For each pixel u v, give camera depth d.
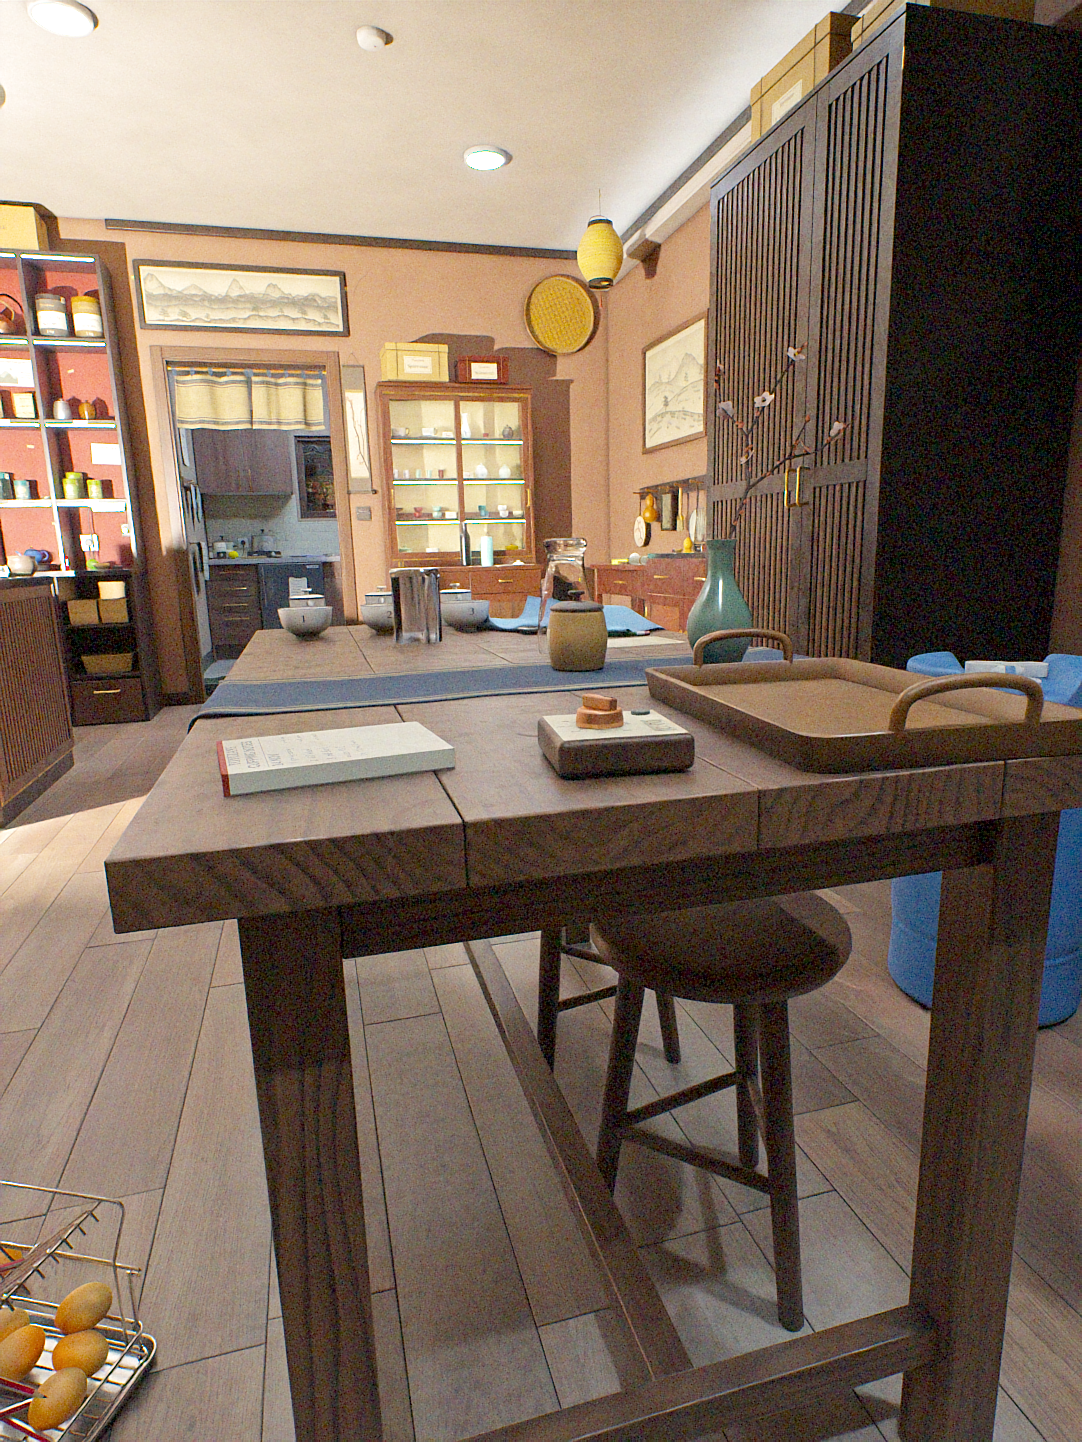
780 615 2.689
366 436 5.256
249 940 0.511
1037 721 0.546
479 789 0.519
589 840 0.481
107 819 2.969
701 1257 1.070
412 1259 1.078
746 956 0.907
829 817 0.523
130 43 3.094
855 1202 1.152
